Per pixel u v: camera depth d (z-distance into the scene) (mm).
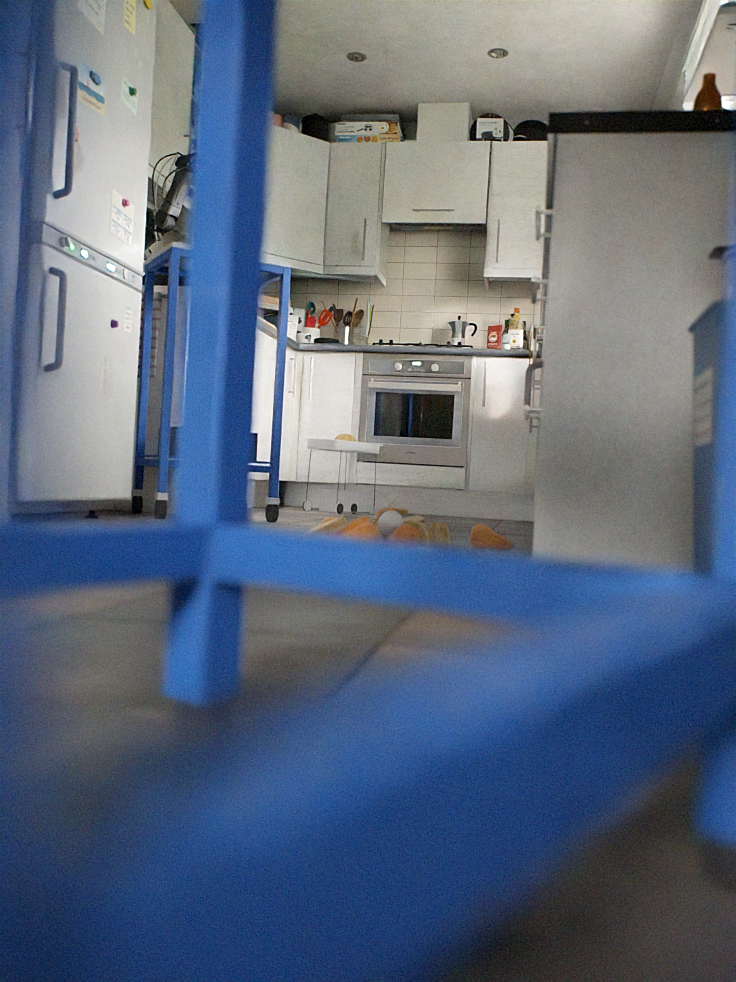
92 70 2497
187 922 86
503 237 5042
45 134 66
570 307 1744
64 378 2447
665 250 1713
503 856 146
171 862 84
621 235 1727
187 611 592
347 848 108
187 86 3981
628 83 4788
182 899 85
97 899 77
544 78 4786
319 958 105
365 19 4280
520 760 150
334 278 5359
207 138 591
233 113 579
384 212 5161
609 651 205
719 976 326
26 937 71
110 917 78
